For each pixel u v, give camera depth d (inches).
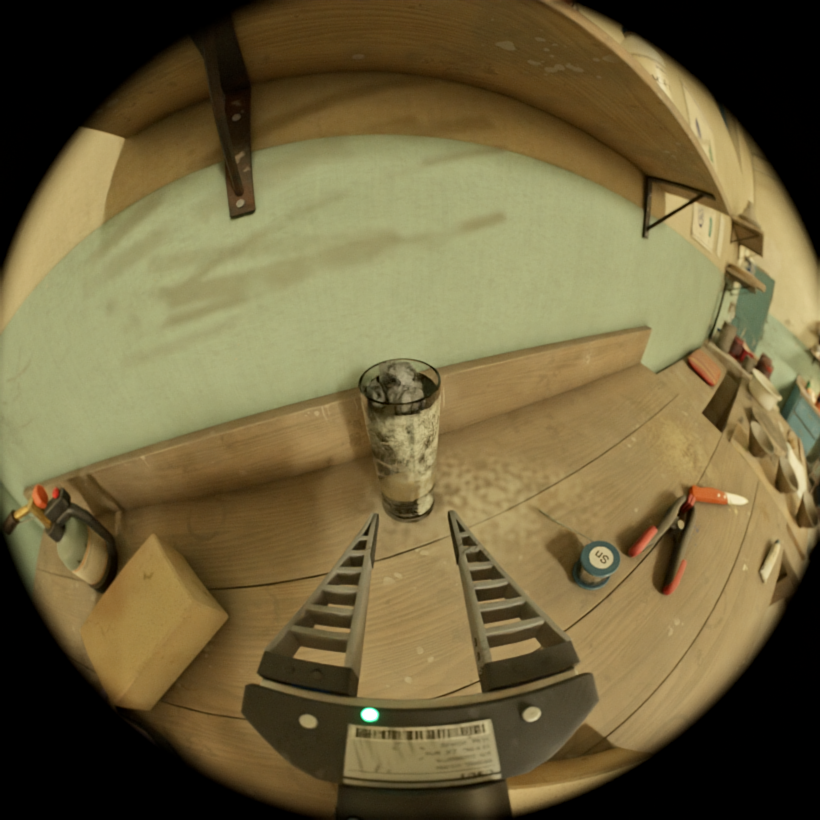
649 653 4.38
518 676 2.17
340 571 4.74
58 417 5.51
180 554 8.58
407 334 12.03
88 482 7.58
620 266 14.07
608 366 18.97
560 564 9.15
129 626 3.45
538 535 10.42
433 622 7.92
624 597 7.08
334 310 10.21
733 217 16.05
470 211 9.45
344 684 2.21
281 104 4.52
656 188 10.68
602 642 5.81
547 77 3.53
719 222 16.17
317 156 6.37
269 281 8.54
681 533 7.97
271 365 10.47
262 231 7.35
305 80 4.08
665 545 8.25
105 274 4.81
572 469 13.02
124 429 8.47
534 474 13.05
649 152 5.97
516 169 8.60
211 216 6.15
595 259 13.02
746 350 27.58
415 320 11.76
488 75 4.40
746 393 21.80
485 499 12.19
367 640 7.32
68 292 3.81
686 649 3.38
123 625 3.31
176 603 5.27
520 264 11.75
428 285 10.97
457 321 12.53
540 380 16.20
